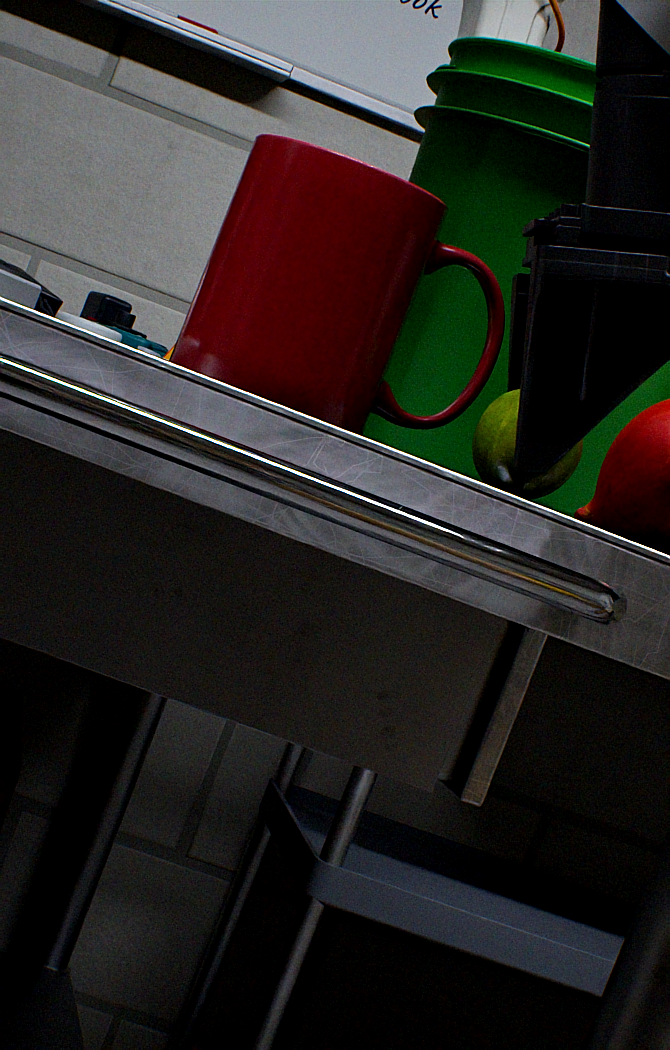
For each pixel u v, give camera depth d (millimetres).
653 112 867
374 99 2631
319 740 1425
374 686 1428
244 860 2641
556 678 2740
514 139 1044
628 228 859
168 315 2630
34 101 2585
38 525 1387
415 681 1432
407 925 2225
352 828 2215
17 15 2575
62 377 731
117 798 2567
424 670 1433
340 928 2720
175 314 2632
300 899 2711
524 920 2450
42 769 2647
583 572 819
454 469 1044
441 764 1439
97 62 2595
